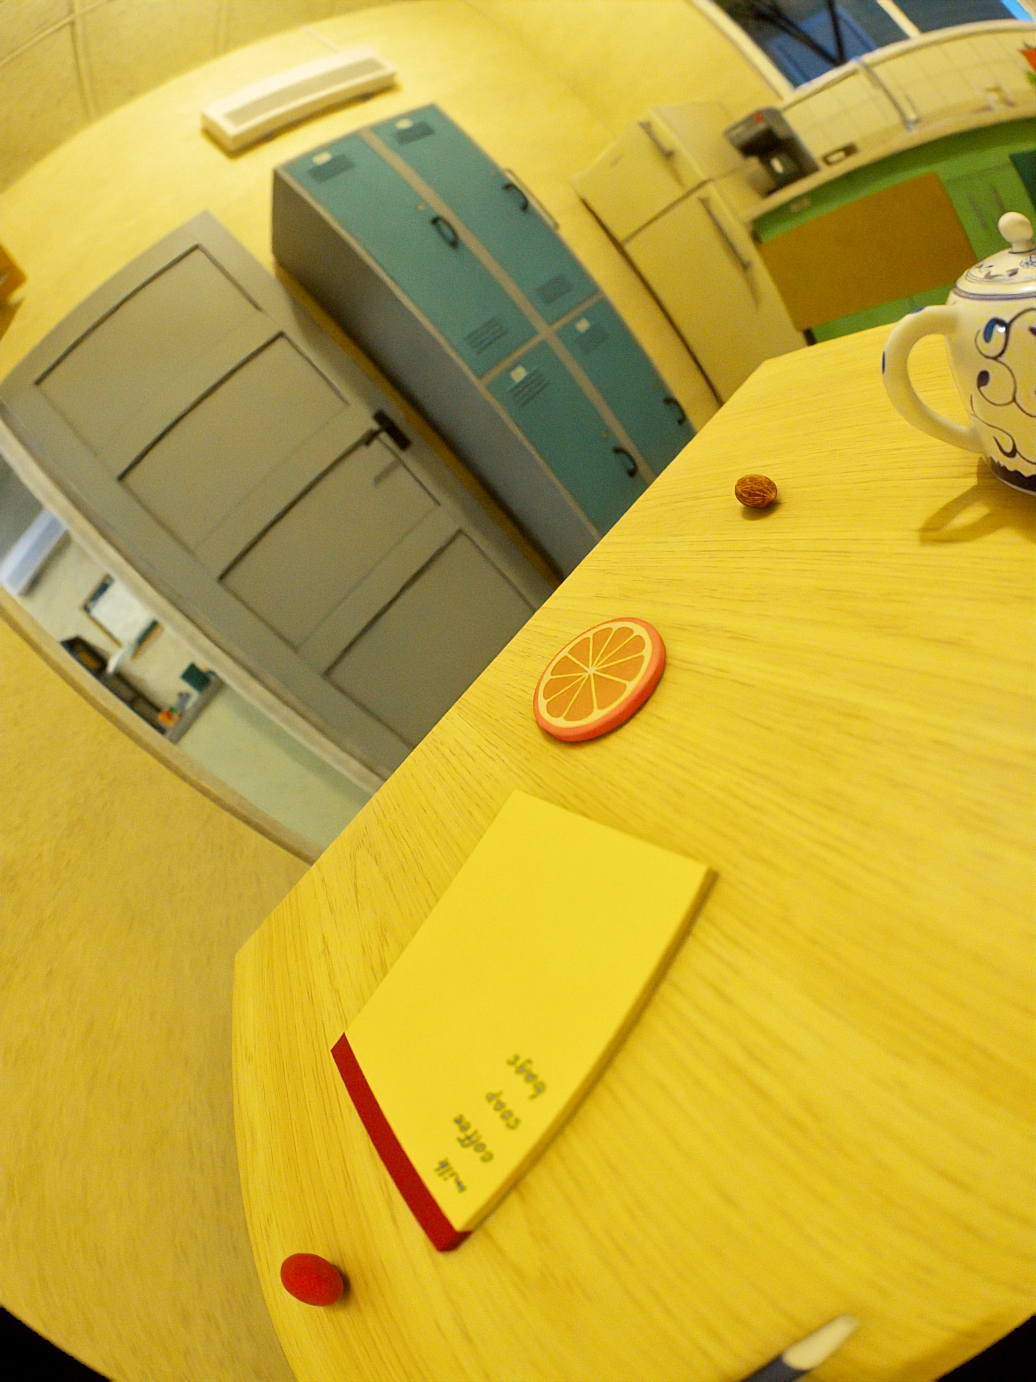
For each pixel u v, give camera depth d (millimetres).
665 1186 71
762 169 1319
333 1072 156
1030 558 112
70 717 394
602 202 1539
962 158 556
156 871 344
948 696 112
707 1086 87
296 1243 89
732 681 180
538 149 1499
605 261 1747
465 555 1580
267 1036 197
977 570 127
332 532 1372
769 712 158
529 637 329
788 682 160
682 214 1387
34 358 827
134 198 904
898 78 608
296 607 1356
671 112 1090
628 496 1432
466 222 1051
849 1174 50
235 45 766
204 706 1354
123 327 957
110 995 200
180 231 943
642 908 131
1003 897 70
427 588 1537
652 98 1333
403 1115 118
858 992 81
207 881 396
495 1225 79
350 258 992
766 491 233
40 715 348
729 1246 50
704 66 1053
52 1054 129
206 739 1376
